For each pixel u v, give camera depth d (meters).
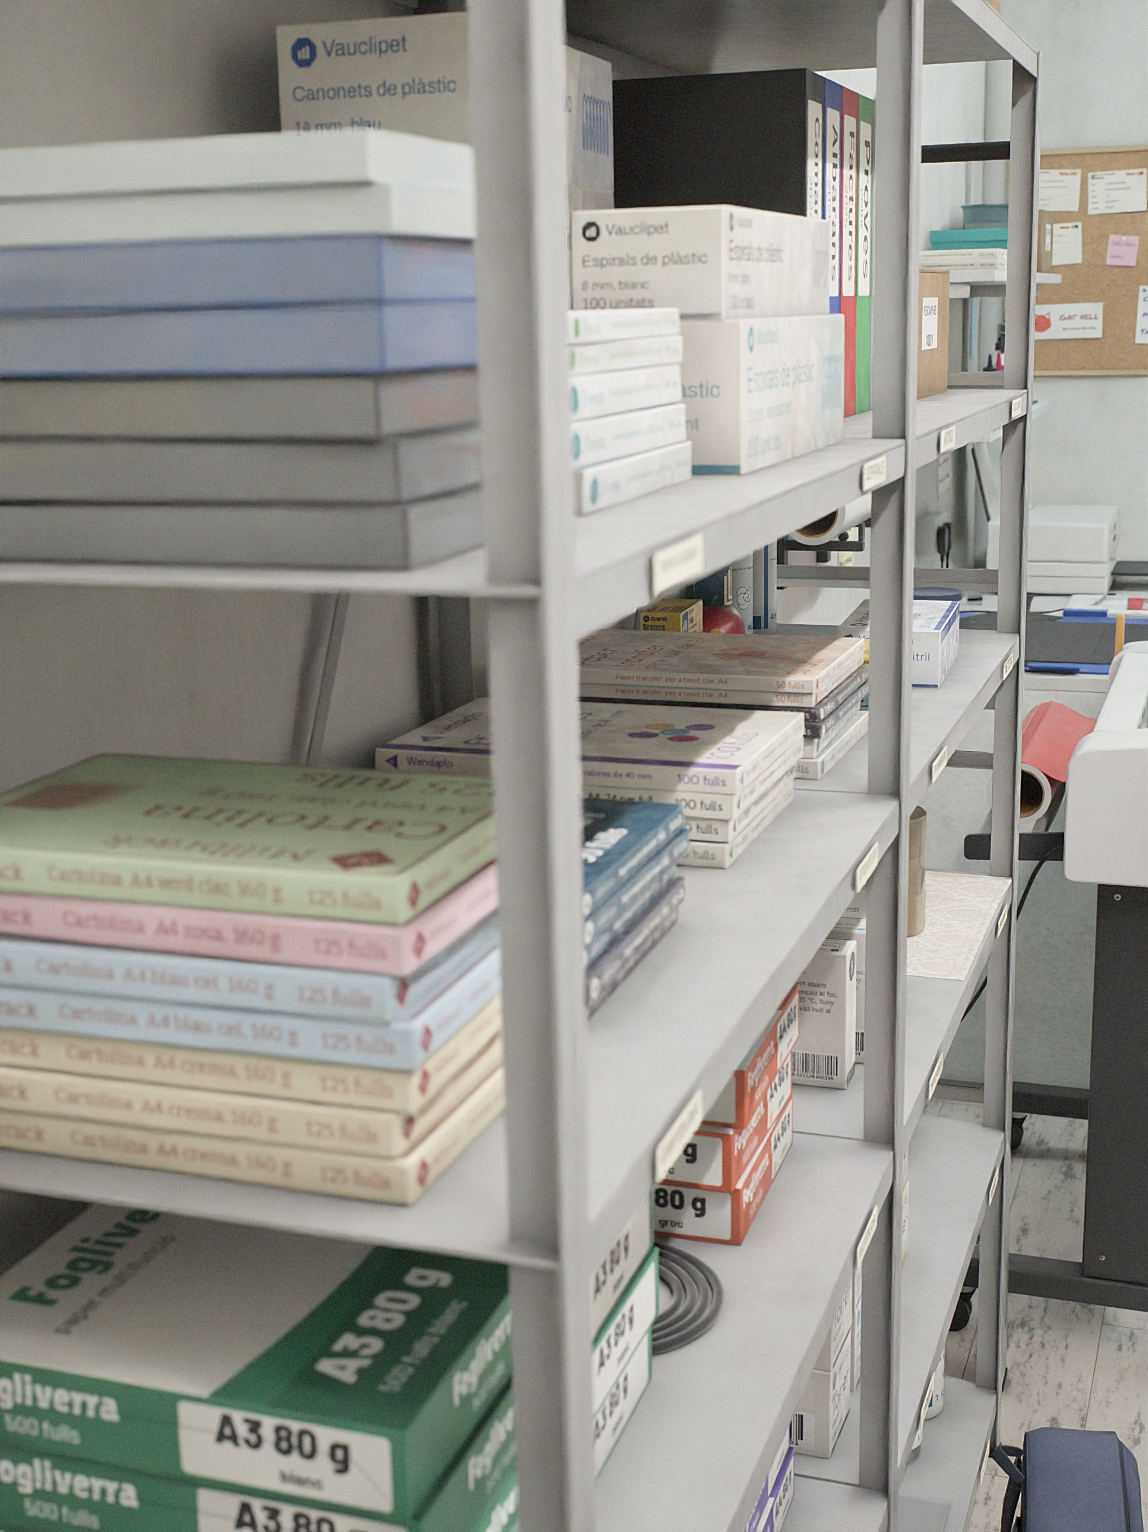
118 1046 0.997
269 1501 1.029
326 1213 0.954
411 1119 0.968
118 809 1.069
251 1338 1.079
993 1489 2.737
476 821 1.027
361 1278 1.143
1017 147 2.415
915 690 2.192
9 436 0.940
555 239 0.808
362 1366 1.048
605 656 1.907
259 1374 1.042
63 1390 1.054
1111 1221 3.021
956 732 2.032
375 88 1.364
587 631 0.885
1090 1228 3.035
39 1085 1.016
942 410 2.058
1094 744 2.810
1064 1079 4.034
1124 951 2.919
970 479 5.291
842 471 1.406
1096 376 5.223
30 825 1.040
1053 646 4.137
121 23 1.317
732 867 1.522
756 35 2.138
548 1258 0.904
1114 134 5.073
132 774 1.150
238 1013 0.964
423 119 1.359
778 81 1.732
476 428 0.967
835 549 3.131
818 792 1.748
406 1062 0.939
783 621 3.275
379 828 1.017
